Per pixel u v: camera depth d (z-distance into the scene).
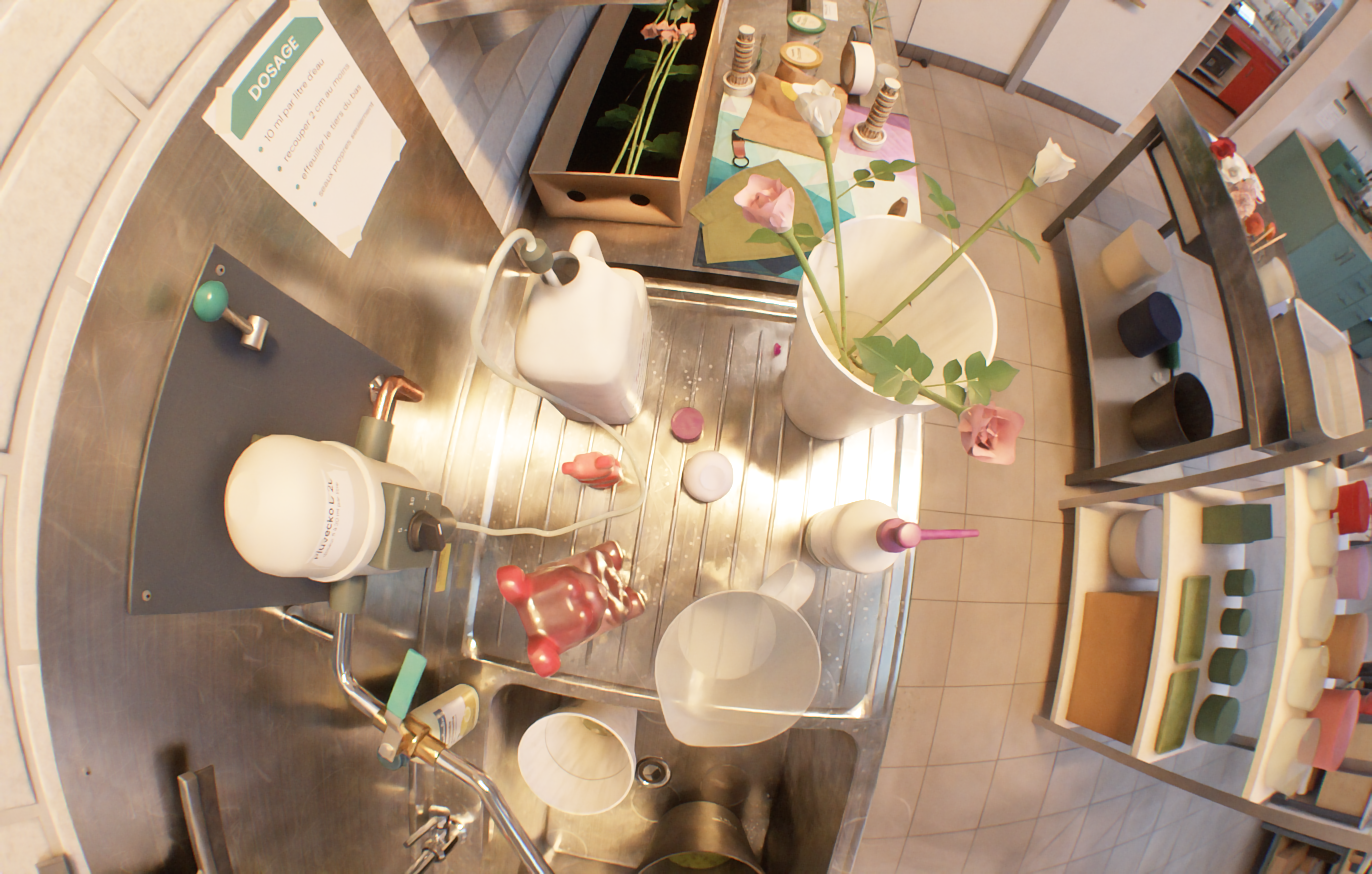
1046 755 1.324
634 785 0.937
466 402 0.663
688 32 0.859
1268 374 0.663
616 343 0.517
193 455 0.235
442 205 0.523
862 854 1.274
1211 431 1.138
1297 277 1.511
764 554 0.675
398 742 0.291
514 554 0.678
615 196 0.722
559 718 0.868
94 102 0.097
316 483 0.265
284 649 0.332
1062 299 1.741
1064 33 1.558
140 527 0.186
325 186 0.328
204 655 0.236
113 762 0.121
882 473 0.698
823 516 0.608
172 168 0.174
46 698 0.084
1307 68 0.762
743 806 0.921
